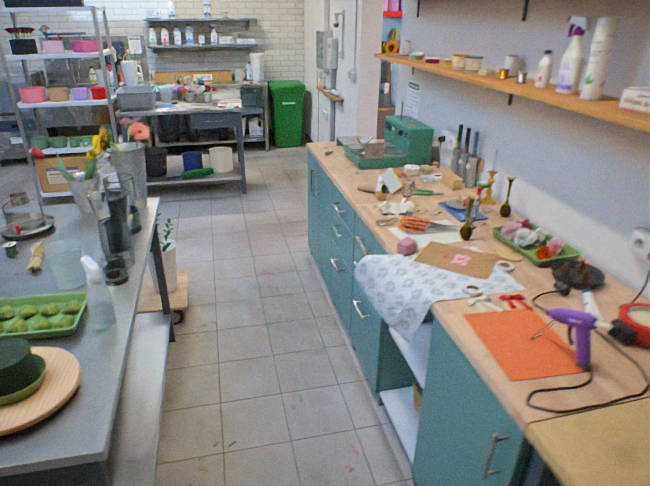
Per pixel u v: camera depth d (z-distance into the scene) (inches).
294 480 75.84
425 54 116.60
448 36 104.62
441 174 105.24
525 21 78.81
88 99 173.10
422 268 67.41
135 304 60.32
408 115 130.42
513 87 69.07
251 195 193.49
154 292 114.90
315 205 128.47
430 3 111.29
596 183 67.31
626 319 52.15
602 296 61.11
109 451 71.17
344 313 107.44
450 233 78.31
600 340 52.80
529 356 50.21
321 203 120.62
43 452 39.65
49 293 62.30
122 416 77.48
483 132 94.82
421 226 78.11
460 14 98.75
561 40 71.16
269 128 274.55
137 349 93.04
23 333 52.27
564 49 70.75
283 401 91.44
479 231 79.18
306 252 148.16
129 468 68.54
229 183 206.83
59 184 180.29
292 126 255.34
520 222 81.46
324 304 122.00
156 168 187.49
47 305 57.64
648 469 37.54
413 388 83.62
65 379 45.74
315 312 118.74
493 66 89.17
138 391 82.70
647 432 40.96
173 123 240.72
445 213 86.17
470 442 53.43
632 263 62.45
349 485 75.08
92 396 45.66
